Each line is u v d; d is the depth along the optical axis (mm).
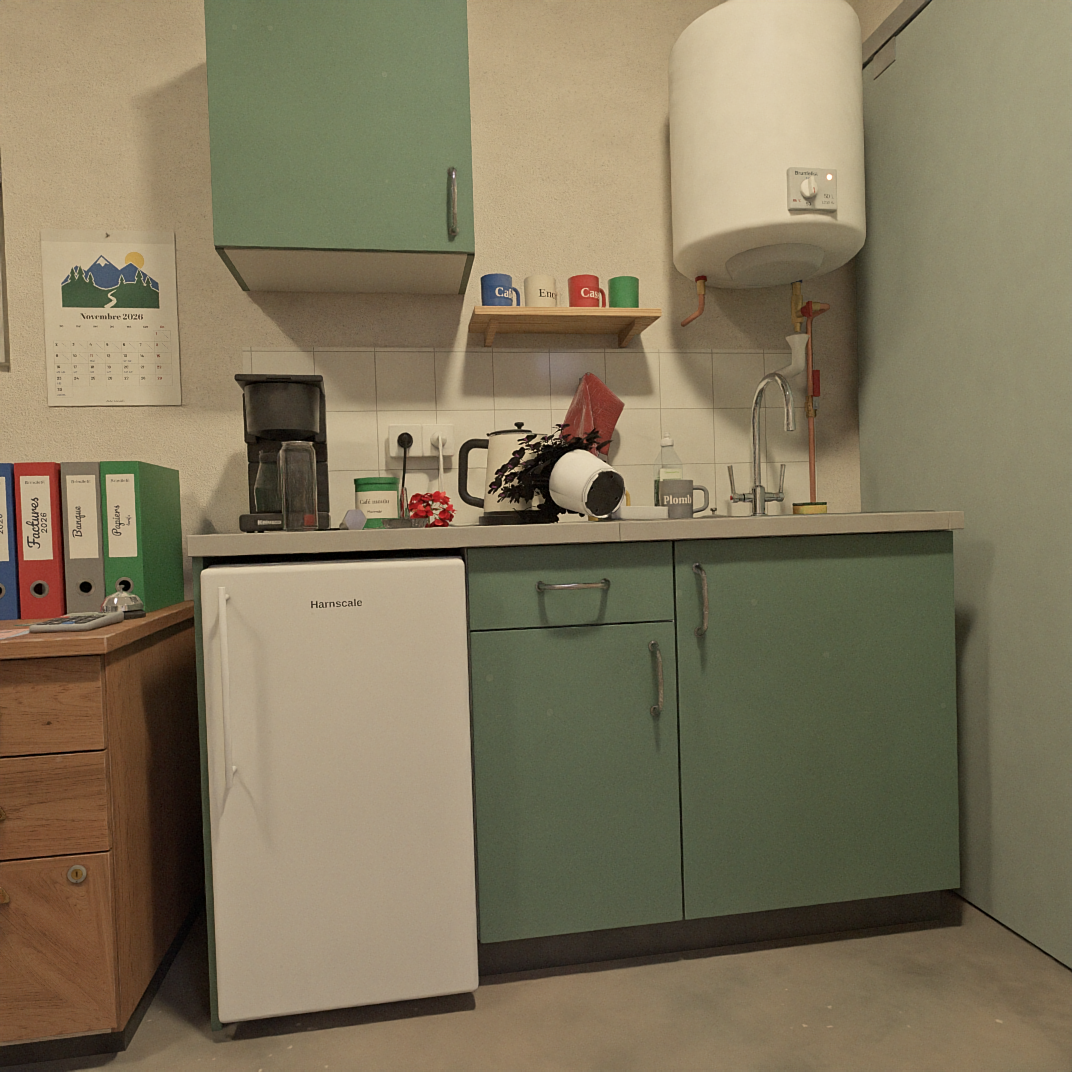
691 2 2161
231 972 1403
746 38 1743
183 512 1971
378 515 1791
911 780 1672
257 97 1678
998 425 1684
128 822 1427
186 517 1972
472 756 1540
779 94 1729
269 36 1679
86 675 1326
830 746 1641
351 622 1426
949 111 1797
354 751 1431
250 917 1406
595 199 2127
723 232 1790
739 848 1612
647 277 2154
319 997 1428
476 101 2071
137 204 1941
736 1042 1374
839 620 1639
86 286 1922
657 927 1659
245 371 1979
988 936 1690
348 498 2025
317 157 1700
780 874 1628
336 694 1424
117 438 1943
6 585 1625
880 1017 1430
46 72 1903
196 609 1433
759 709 1614
